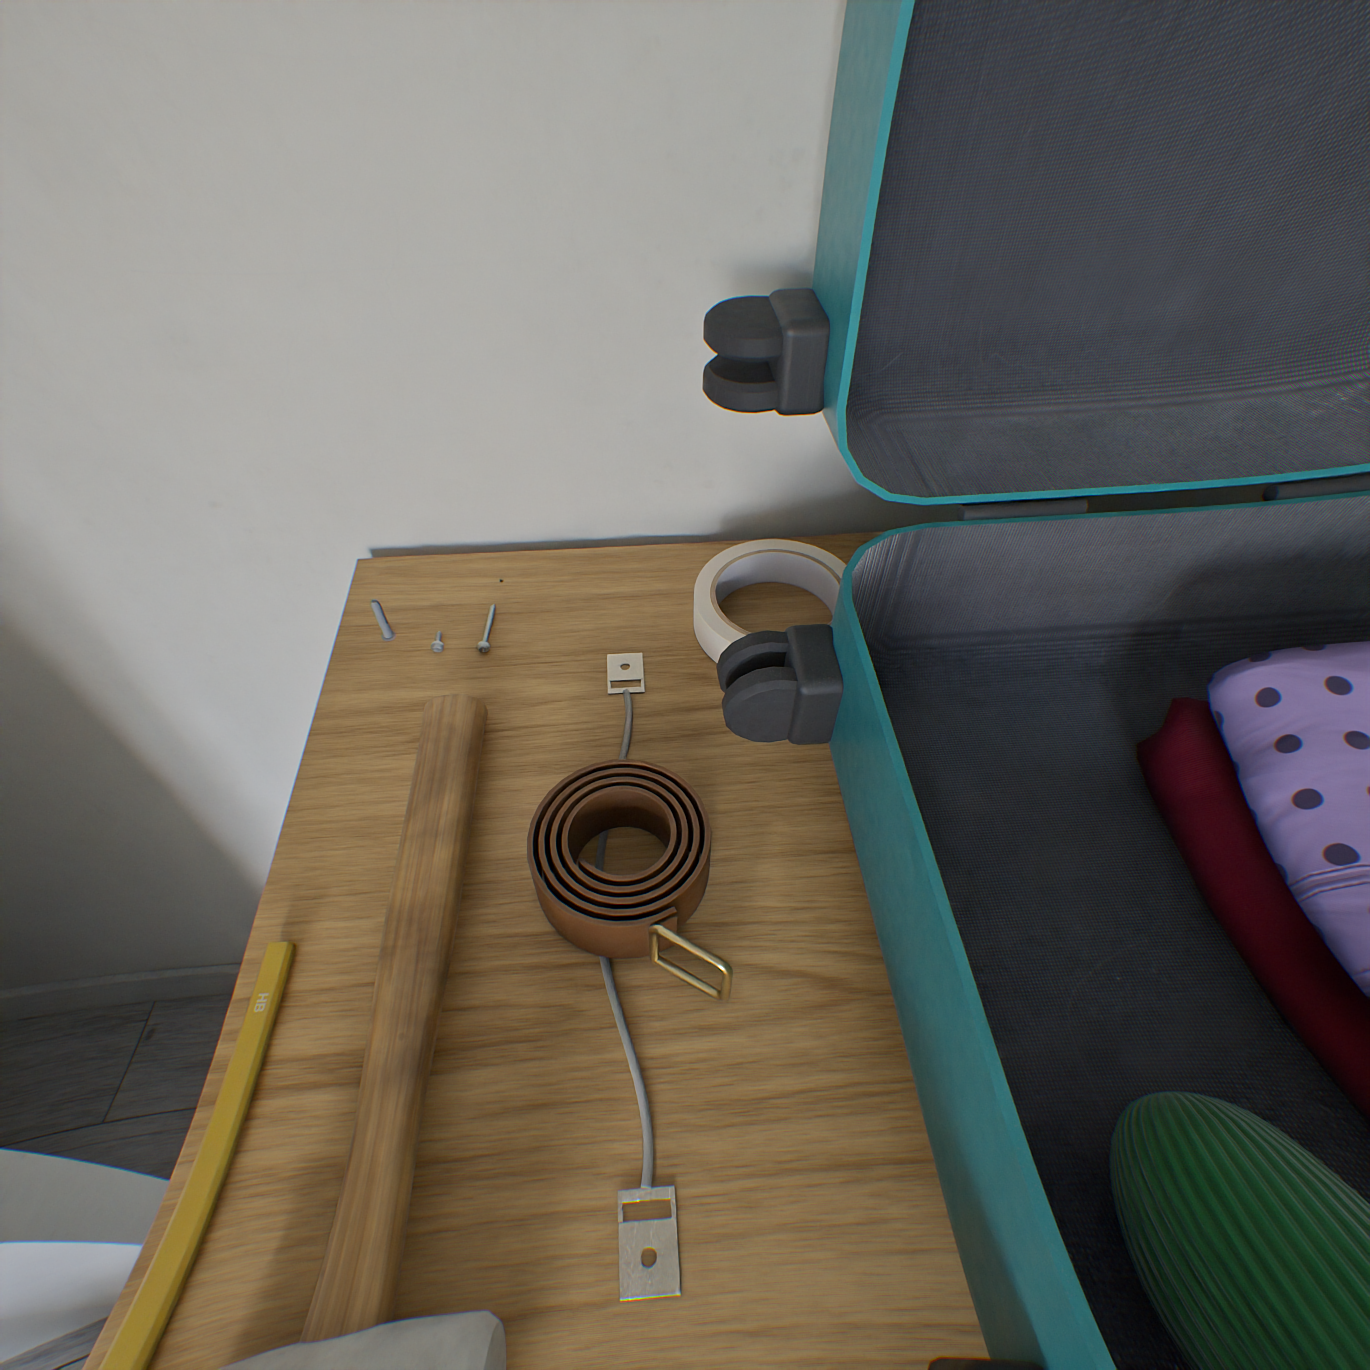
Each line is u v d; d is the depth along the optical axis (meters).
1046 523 0.385
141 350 0.443
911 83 0.353
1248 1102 0.317
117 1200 0.689
